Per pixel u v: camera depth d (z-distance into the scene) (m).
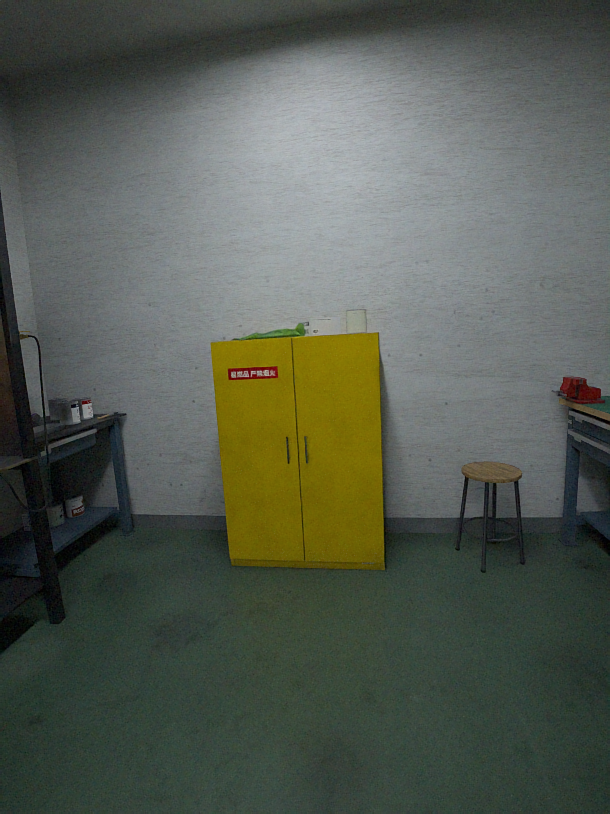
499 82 2.095
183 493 2.743
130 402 2.696
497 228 2.212
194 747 1.229
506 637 1.613
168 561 2.362
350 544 2.136
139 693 1.441
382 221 2.294
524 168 2.144
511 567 2.099
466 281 2.279
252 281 2.454
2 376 1.715
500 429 2.377
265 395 2.076
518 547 2.289
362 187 2.281
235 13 2.094
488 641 1.600
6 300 1.622
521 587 1.927
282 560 2.208
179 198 2.439
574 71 2.034
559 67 2.041
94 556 2.456
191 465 2.702
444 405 2.403
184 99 2.343
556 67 2.043
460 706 1.319
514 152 2.139
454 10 2.070
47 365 2.745
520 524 2.097
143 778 1.136
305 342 2.005
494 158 2.158
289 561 2.229
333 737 1.241
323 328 2.180
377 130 2.222
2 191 2.446
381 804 1.040
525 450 2.375
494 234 2.219
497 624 1.691
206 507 2.734
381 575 2.109
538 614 1.731
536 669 1.443
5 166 2.466
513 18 2.035
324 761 1.167
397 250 2.307
